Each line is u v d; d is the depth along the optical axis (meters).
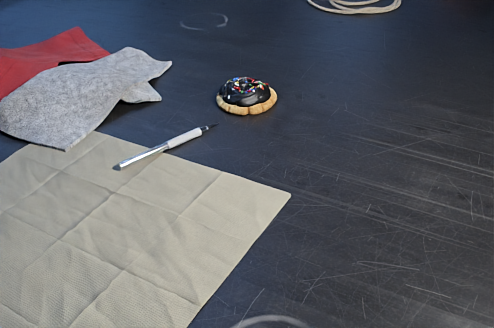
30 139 0.552
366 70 0.674
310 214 0.448
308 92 0.628
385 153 0.519
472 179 0.480
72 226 0.442
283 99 0.616
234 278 0.391
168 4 0.920
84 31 0.828
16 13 0.929
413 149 0.523
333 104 0.602
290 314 0.362
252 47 0.745
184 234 0.430
